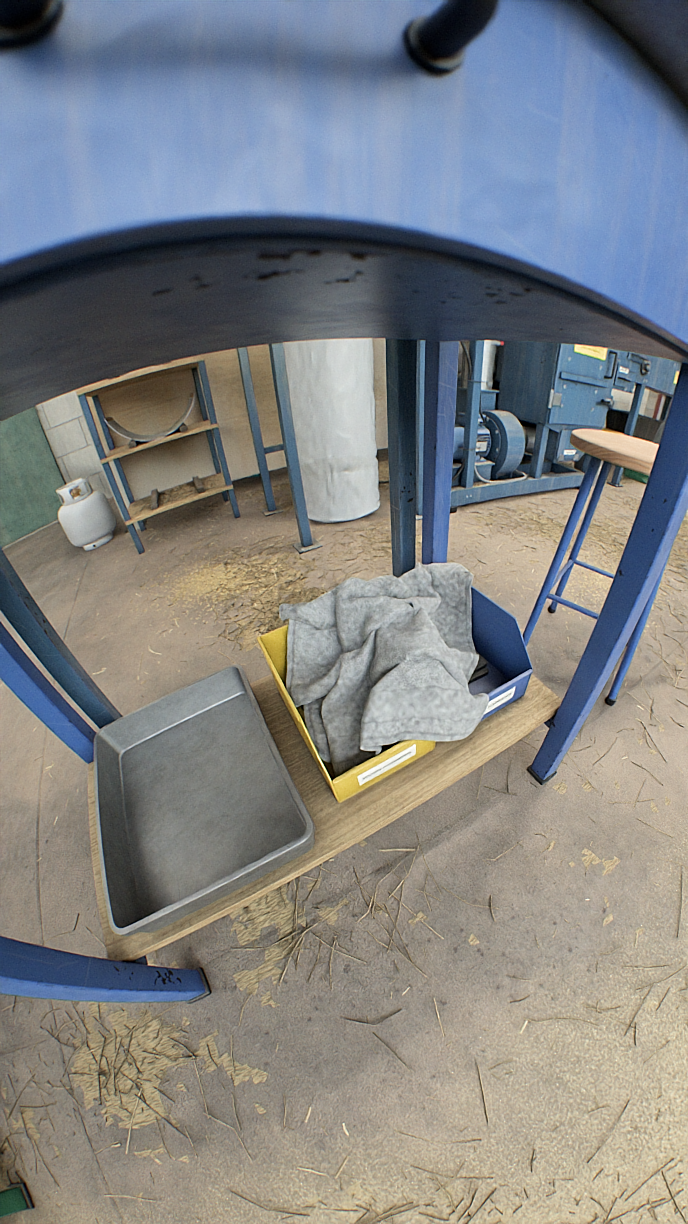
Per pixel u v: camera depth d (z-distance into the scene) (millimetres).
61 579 1340
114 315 76
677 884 542
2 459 1510
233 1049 369
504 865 587
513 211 67
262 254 63
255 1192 225
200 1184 216
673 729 783
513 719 565
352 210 53
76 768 668
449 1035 407
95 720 526
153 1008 387
